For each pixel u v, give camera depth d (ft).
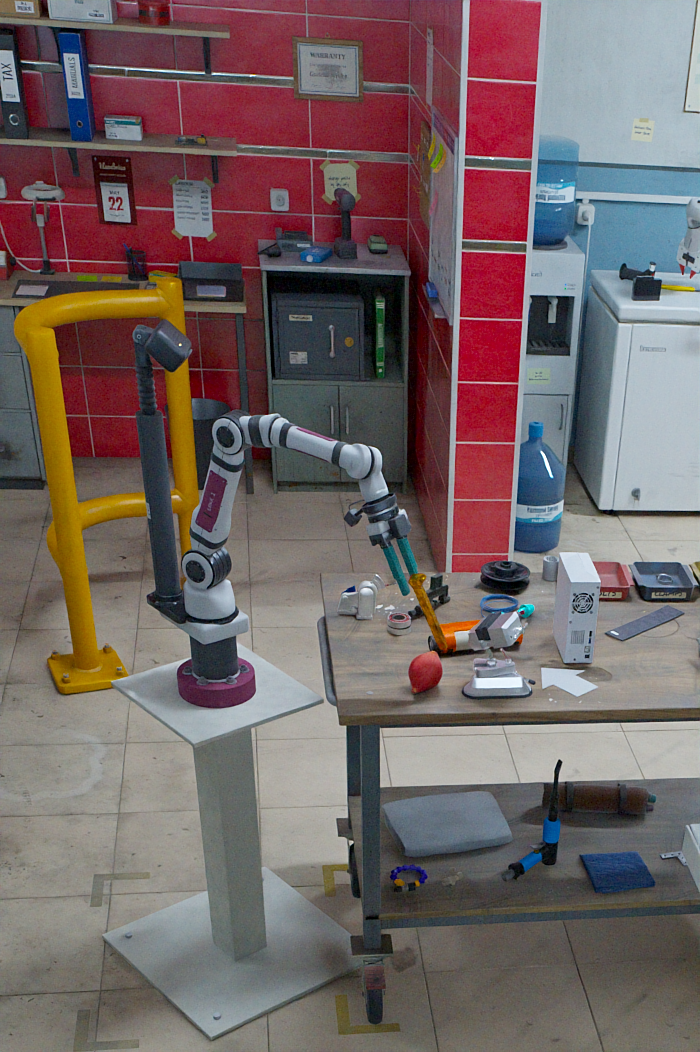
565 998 11.382
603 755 14.483
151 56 16.999
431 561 18.008
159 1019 10.815
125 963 11.306
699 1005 11.442
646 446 19.049
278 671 10.272
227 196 18.115
